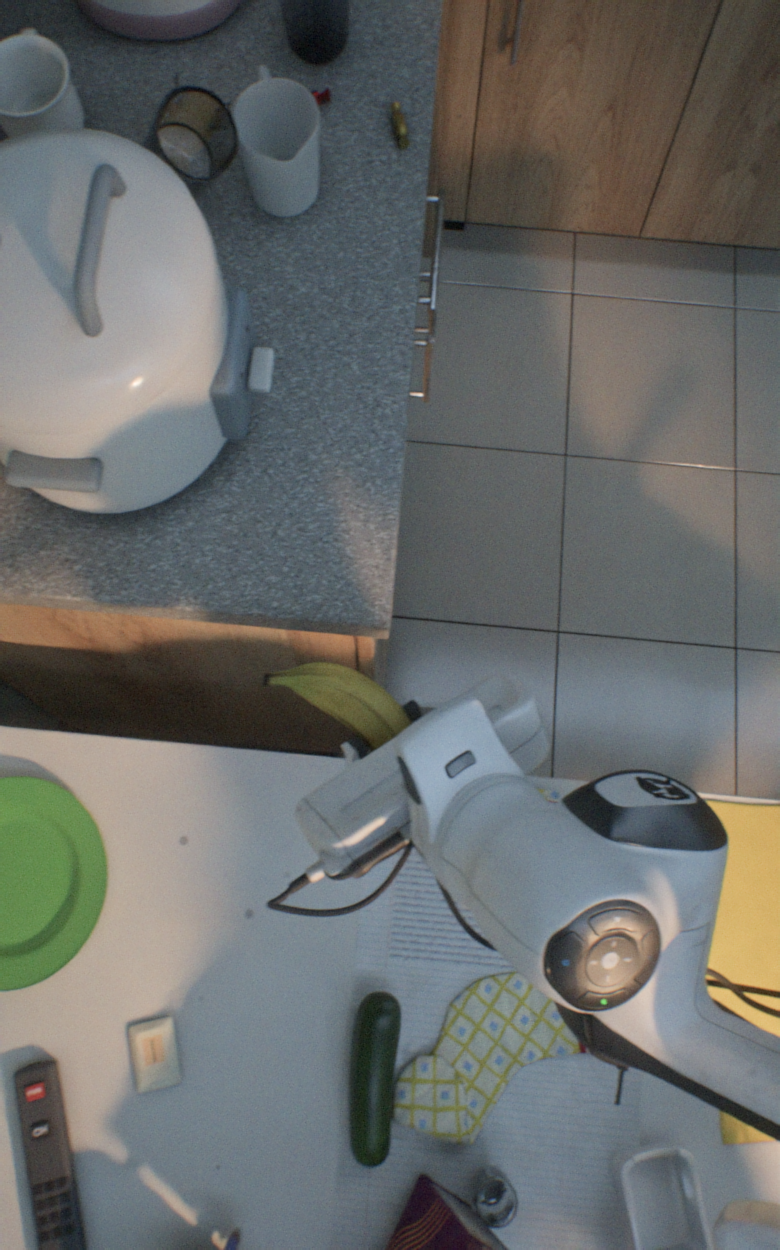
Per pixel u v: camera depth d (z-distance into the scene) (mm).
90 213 792
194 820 1106
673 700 1902
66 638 1216
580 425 2038
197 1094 1039
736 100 1692
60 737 1127
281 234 1094
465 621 1936
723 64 1628
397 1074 1045
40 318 813
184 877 1092
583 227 2016
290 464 1028
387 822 750
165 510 1015
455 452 2022
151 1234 1007
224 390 913
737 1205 782
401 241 1093
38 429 829
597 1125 1035
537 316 2098
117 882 1090
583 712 1895
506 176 1904
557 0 1547
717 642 1930
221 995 1062
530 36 1612
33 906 1078
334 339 1063
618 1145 1030
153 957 1071
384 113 1133
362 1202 1015
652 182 1885
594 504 1997
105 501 960
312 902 1086
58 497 962
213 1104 1037
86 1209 1012
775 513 1996
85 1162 1022
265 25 1161
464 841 669
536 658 1920
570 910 586
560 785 1119
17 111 1120
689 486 2008
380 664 1459
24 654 1309
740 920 1085
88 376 811
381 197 1106
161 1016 1057
